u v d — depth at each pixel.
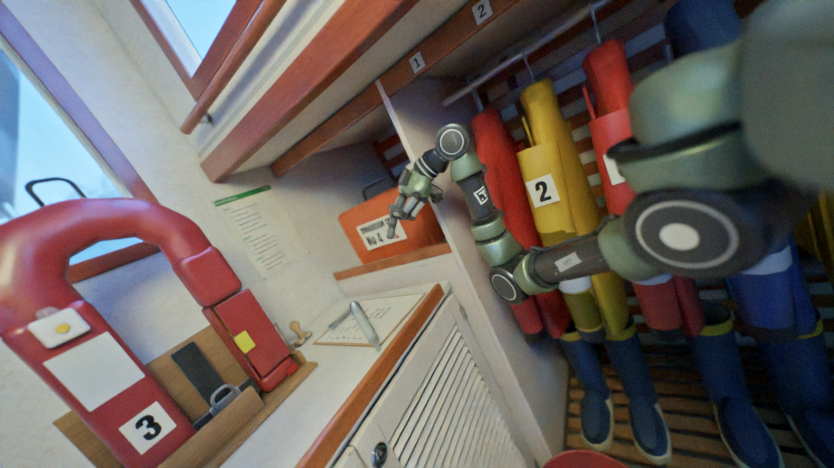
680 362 1.219
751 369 1.112
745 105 0.210
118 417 0.522
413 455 0.636
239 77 0.708
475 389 0.868
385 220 1.032
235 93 0.737
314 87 0.607
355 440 0.535
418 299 0.838
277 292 1.022
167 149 0.877
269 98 0.673
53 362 0.486
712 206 0.295
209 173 0.920
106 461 0.549
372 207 1.049
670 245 0.338
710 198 0.294
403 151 1.537
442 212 0.849
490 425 0.892
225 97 0.760
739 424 0.903
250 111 0.720
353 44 0.527
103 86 0.810
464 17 0.615
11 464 0.596
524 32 1.042
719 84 0.266
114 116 0.809
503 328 0.986
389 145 1.559
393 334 0.729
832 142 0.127
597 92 0.764
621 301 0.908
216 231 0.922
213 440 0.593
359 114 0.827
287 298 1.044
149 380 0.559
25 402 0.617
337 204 1.318
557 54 1.085
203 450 0.580
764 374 1.143
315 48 0.565
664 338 0.773
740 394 0.950
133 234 0.601
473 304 0.924
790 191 0.295
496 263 0.670
